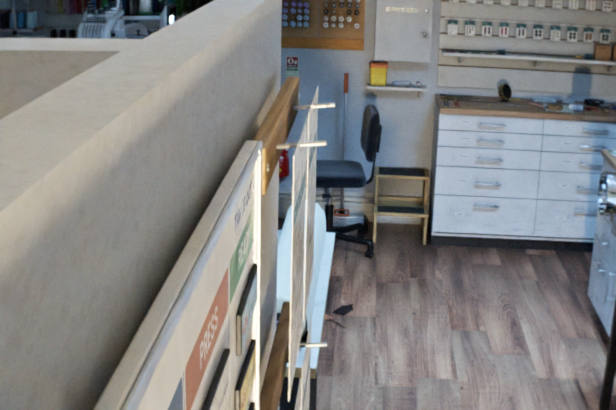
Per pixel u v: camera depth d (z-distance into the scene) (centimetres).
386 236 641.0
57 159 35.1
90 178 38.7
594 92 629.5
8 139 38.1
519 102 619.3
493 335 492.9
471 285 559.4
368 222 668.7
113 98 46.4
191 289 48.6
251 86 89.7
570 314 519.4
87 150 38.1
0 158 35.2
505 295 545.2
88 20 471.4
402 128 650.3
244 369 72.6
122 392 37.2
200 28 73.8
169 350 44.9
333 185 582.3
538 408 418.4
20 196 30.7
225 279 62.5
